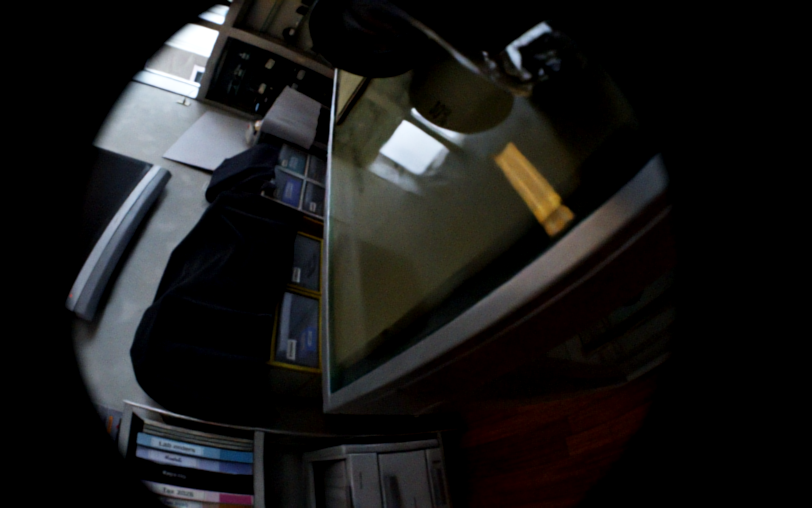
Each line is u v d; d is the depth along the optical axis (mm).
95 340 676
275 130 1371
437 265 78
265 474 802
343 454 696
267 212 1067
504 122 68
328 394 112
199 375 602
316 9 100
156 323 602
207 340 661
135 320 823
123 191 944
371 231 119
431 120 103
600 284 52
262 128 1353
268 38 1619
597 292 54
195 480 458
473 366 80
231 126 1818
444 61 108
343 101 244
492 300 60
